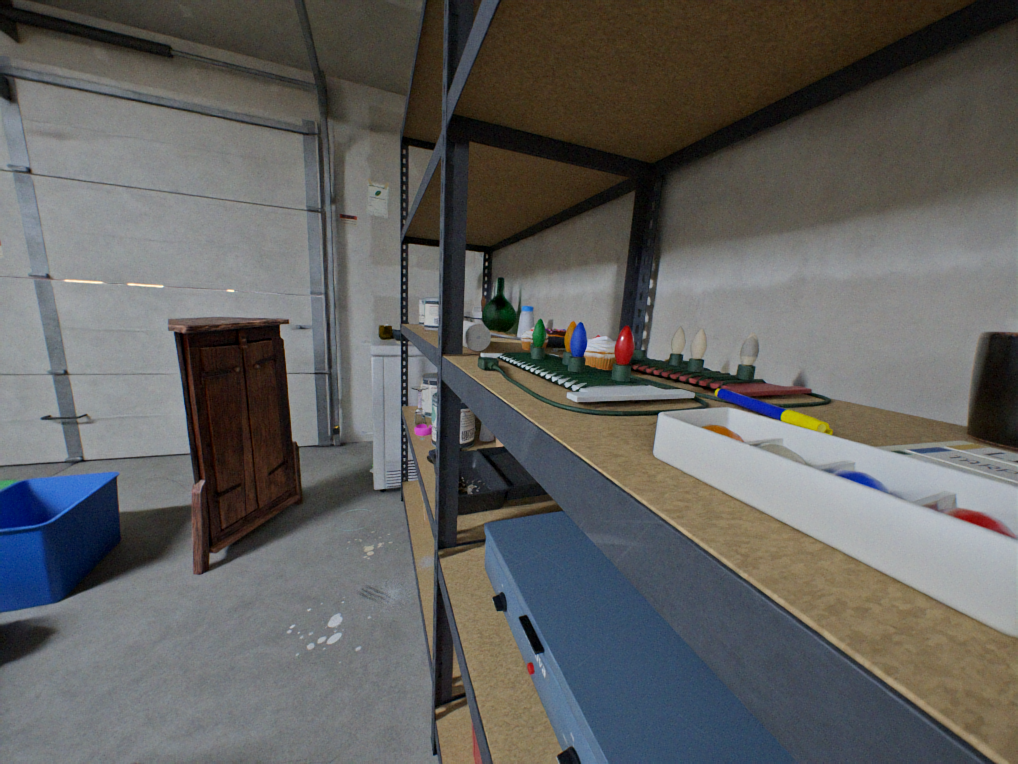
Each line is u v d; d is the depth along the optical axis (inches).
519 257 61.97
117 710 36.22
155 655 41.96
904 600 4.79
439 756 31.26
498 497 37.68
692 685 16.65
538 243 54.82
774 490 6.58
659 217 31.72
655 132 25.64
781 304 22.36
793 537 6.10
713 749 14.18
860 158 18.62
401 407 74.23
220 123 83.43
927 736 3.34
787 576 5.13
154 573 54.20
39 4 71.90
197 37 79.03
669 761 13.71
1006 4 13.53
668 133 25.67
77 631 44.29
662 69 19.17
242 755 33.28
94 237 80.11
